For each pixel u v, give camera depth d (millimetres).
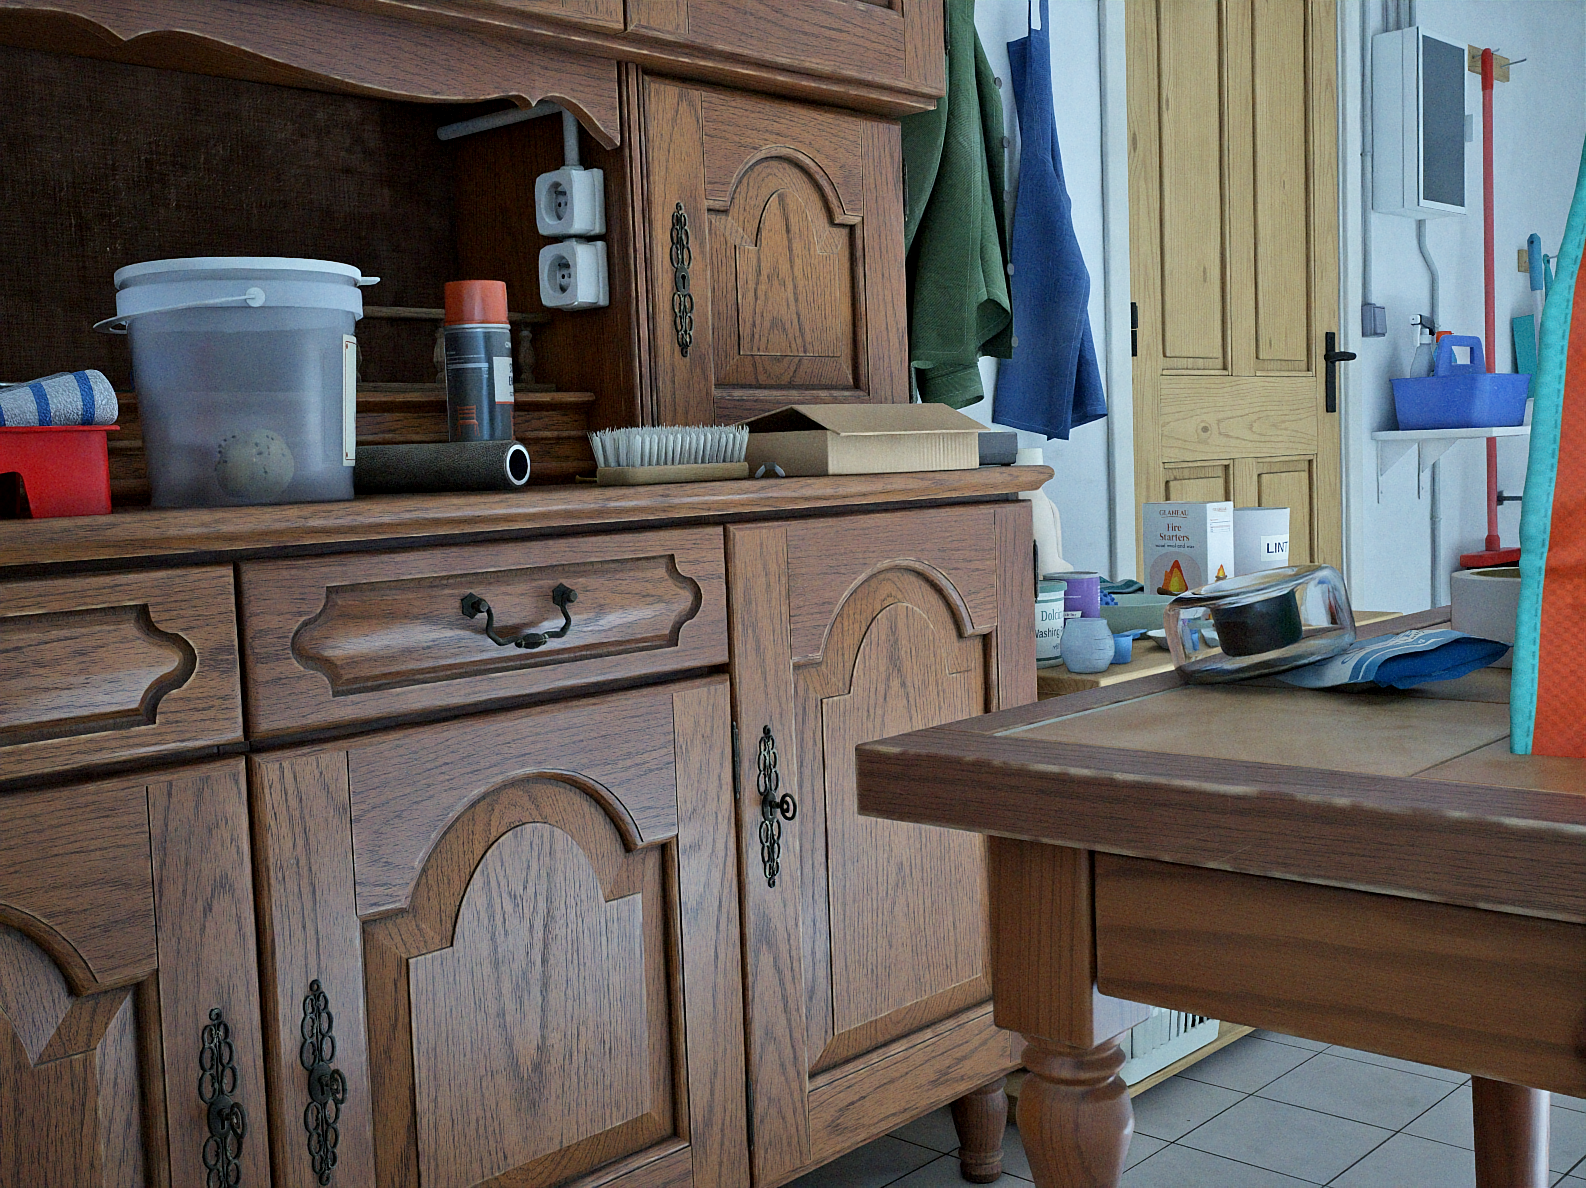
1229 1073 2397
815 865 1763
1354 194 3684
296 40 1487
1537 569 708
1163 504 2658
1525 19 4397
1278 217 3482
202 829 1258
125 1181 1233
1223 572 2618
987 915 1989
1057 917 781
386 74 1554
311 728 1324
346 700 1343
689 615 1619
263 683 1291
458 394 1651
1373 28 3763
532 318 1858
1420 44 3685
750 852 1681
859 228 2038
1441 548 4109
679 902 1615
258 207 1802
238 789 1278
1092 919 774
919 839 1878
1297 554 3582
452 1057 1429
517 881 1474
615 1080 1562
